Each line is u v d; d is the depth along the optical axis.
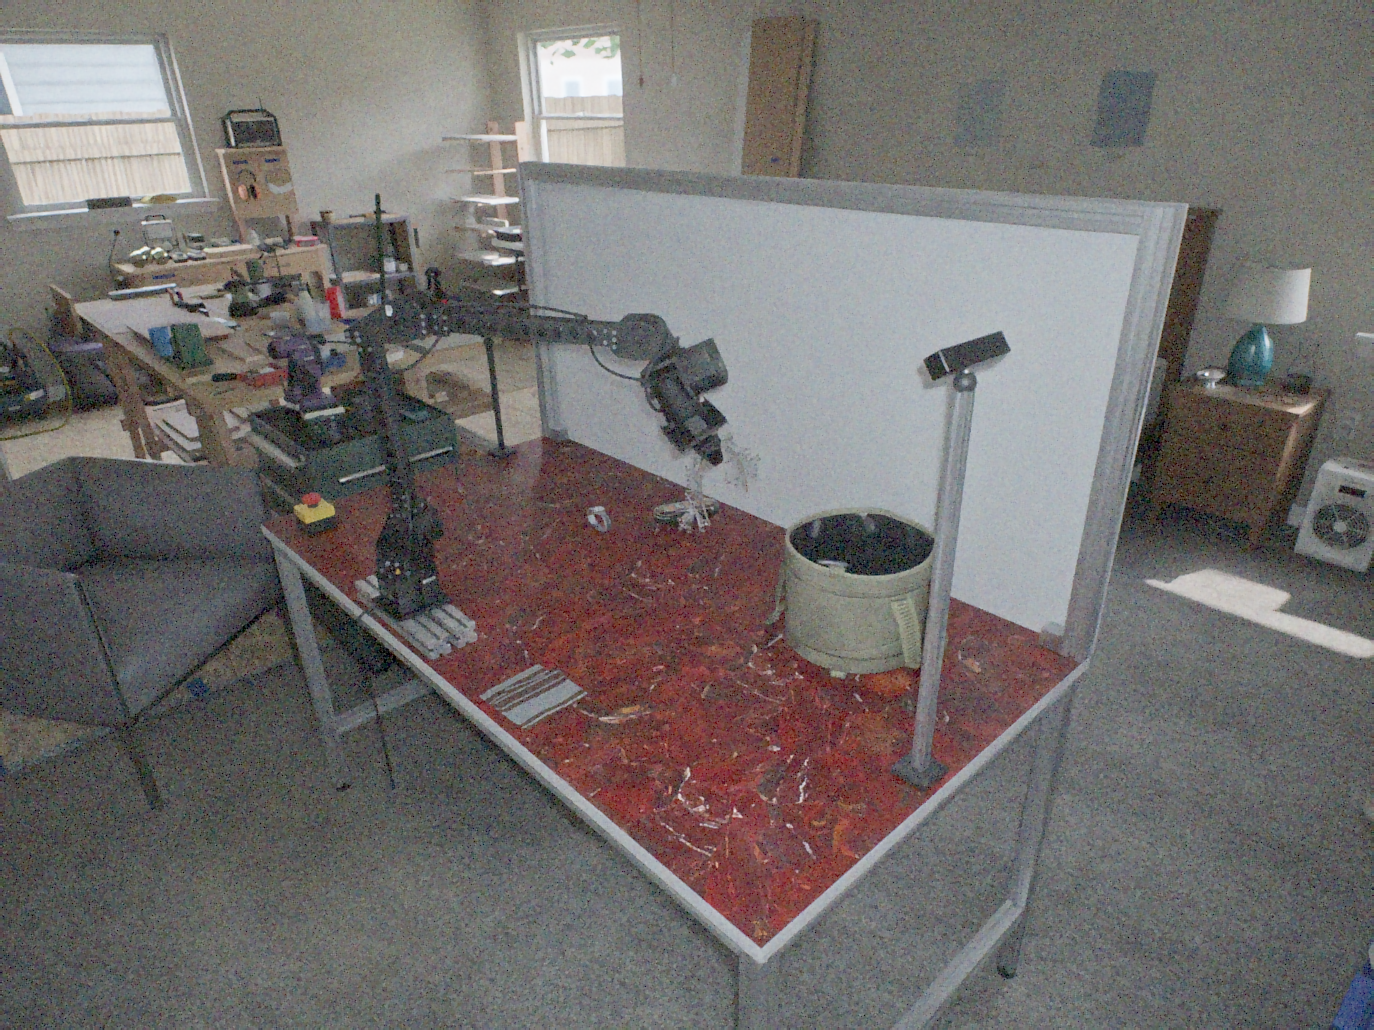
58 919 2.096
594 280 2.251
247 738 2.668
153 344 3.317
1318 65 3.220
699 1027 1.815
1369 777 2.404
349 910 2.097
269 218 6.273
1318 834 2.230
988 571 1.655
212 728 2.715
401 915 2.080
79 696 2.245
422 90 6.707
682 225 1.958
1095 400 1.405
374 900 2.121
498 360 6.312
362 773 2.518
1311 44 3.216
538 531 2.038
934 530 1.716
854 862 1.153
